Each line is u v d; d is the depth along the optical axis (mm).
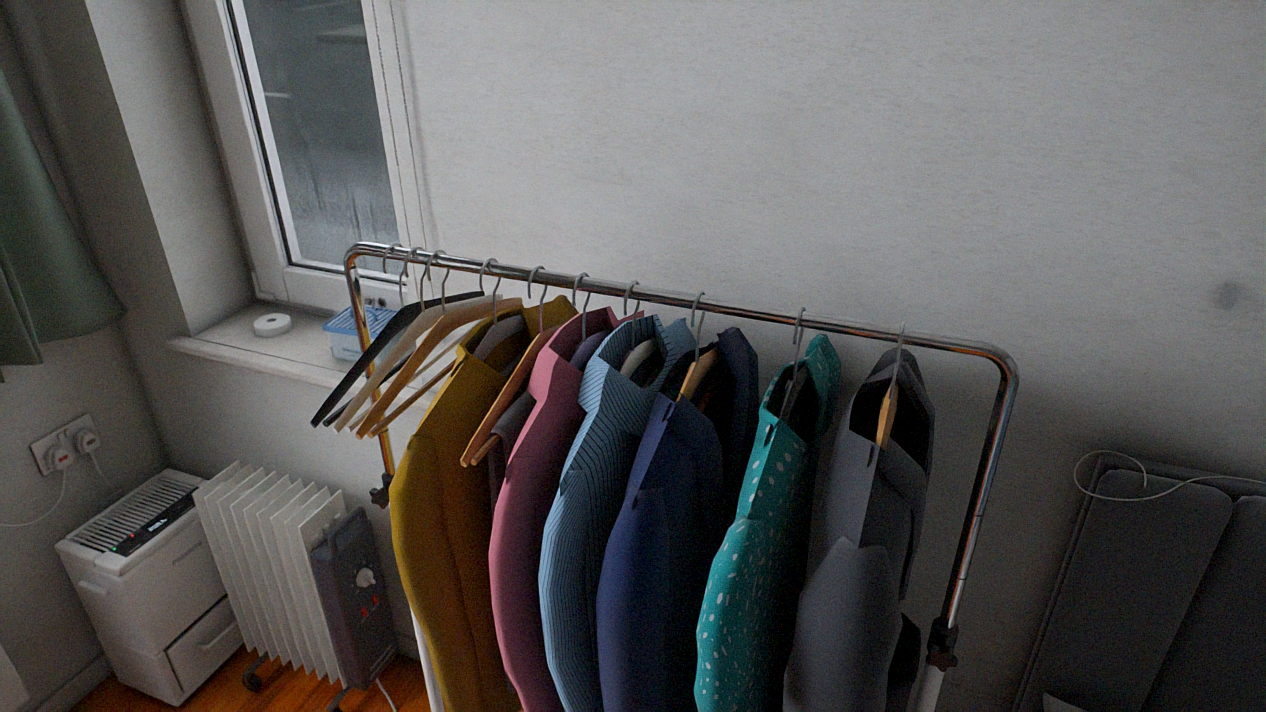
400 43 1316
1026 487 1259
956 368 1212
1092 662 1256
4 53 1646
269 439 1966
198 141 1816
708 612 780
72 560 1857
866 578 756
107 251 1865
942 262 1146
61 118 1713
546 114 1275
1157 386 1113
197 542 1980
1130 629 1204
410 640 2129
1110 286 1076
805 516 1061
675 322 1169
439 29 1277
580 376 991
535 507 949
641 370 1091
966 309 1165
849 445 882
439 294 1537
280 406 1888
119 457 2053
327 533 1791
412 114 1371
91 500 2002
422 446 949
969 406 1232
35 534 1885
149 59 1674
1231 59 916
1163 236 1025
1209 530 1088
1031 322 1138
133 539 1865
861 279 1204
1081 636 1242
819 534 860
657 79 1181
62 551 1846
